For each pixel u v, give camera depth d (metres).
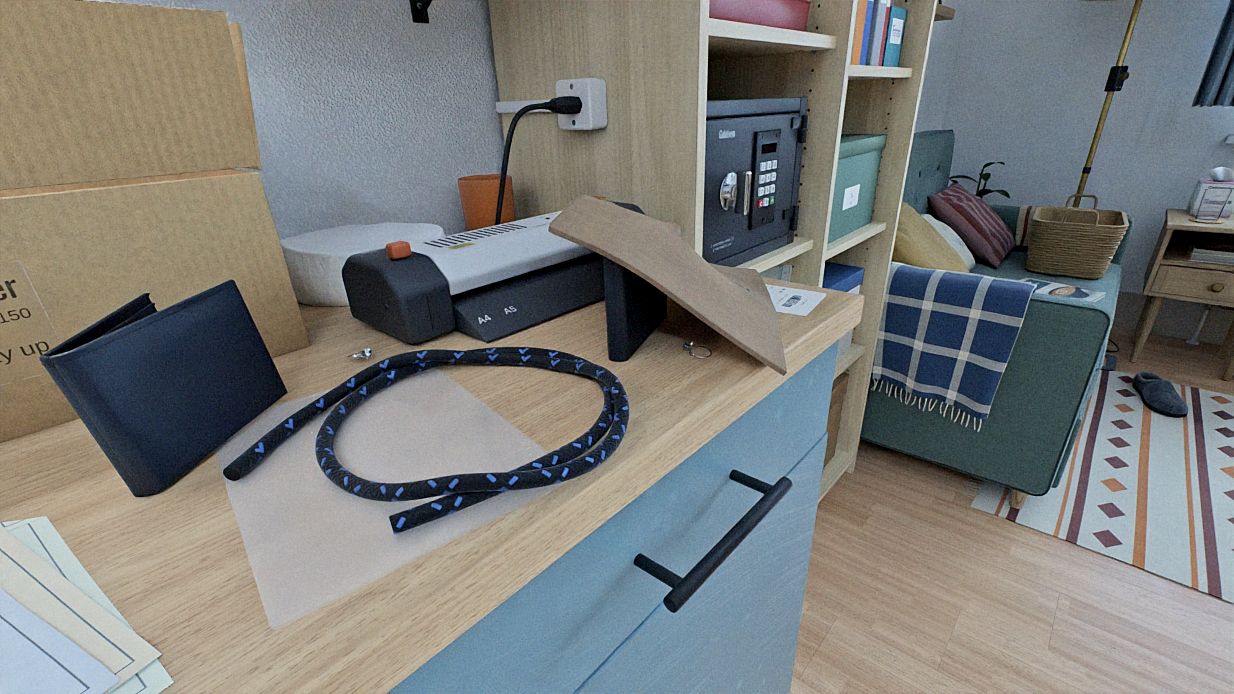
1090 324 1.272
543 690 0.349
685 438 0.373
